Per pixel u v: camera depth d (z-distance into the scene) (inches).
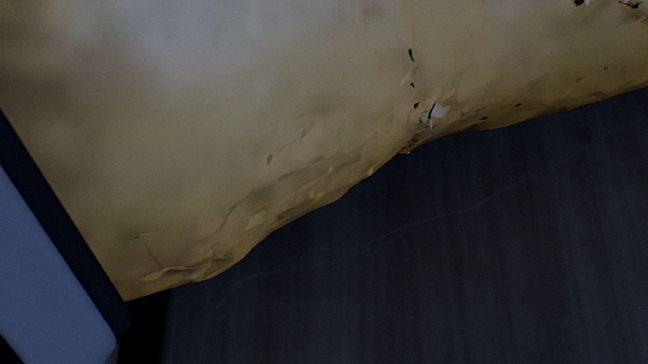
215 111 3.10
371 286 3.84
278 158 3.28
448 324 3.75
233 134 3.14
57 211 2.69
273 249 3.92
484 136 4.37
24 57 2.98
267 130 3.20
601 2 3.84
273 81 3.18
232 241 3.36
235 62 3.11
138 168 3.06
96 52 2.99
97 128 3.00
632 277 3.94
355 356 3.64
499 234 4.04
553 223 4.09
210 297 3.76
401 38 3.42
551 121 4.45
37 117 3.00
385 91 3.42
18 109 3.01
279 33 3.18
